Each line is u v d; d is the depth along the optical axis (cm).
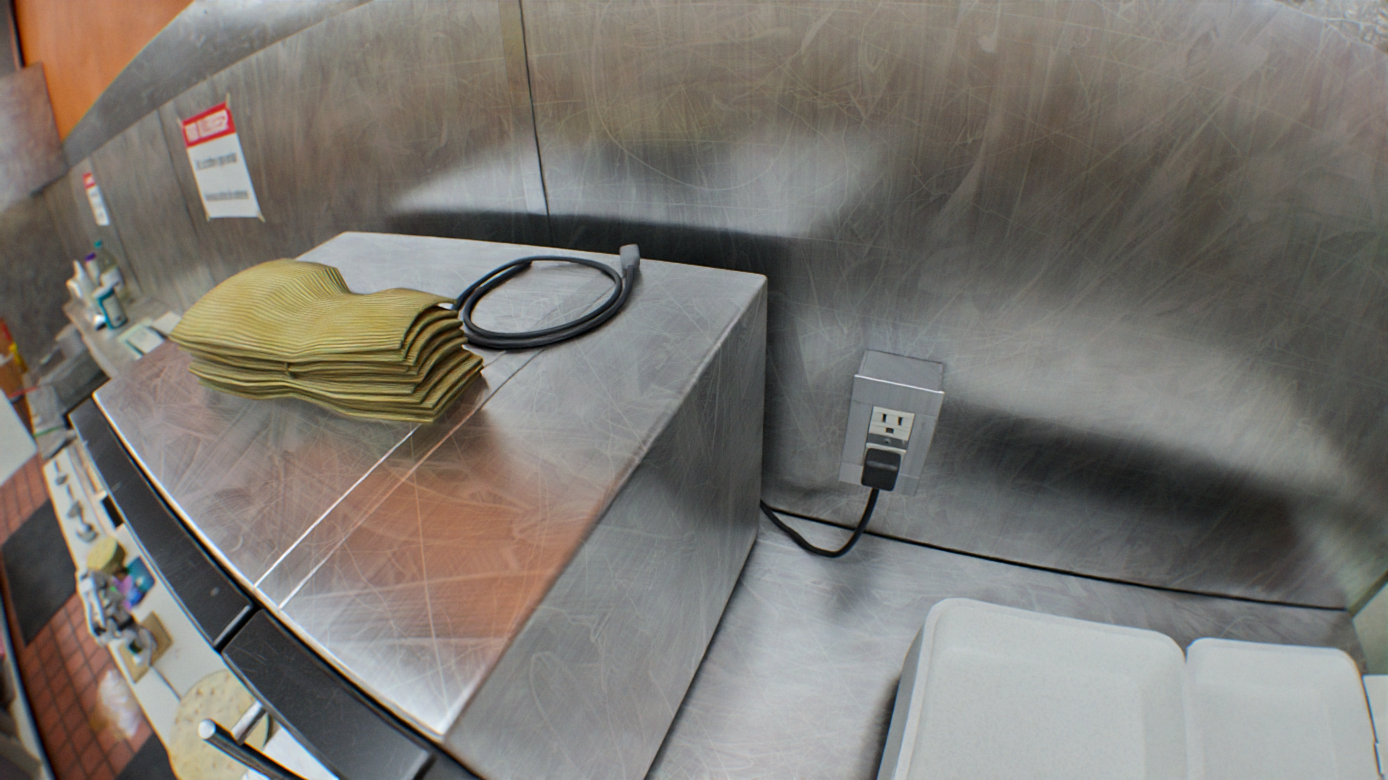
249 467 23.5
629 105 40.4
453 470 23.7
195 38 54.7
